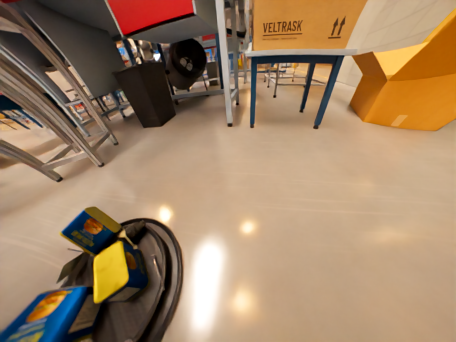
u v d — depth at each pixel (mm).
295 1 437
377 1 1680
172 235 387
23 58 779
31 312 198
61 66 586
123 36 592
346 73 2276
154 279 296
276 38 539
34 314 195
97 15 716
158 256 338
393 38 1452
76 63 751
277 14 473
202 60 1522
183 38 890
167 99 1197
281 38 535
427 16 1237
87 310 216
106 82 974
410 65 593
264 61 626
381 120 820
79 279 296
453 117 659
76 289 218
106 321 235
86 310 215
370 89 852
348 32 473
